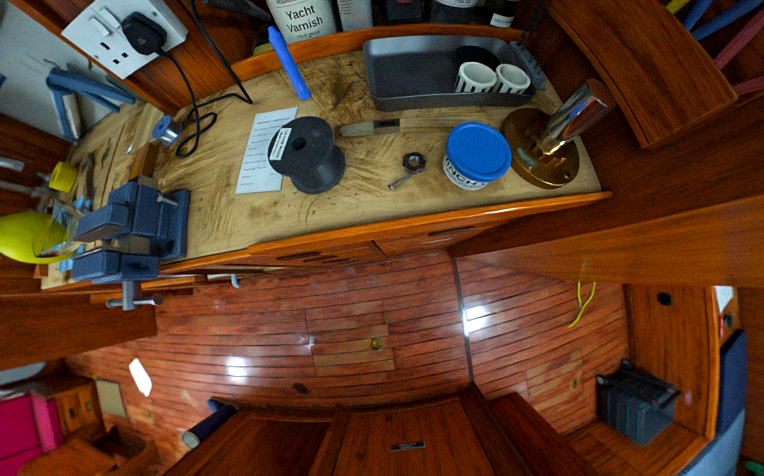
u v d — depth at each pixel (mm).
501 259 803
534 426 668
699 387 467
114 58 112
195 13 104
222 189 218
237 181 219
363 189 215
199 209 213
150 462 712
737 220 90
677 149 111
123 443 780
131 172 207
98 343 594
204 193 217
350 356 1006
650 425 595
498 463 470
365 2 195
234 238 206
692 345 550
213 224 210
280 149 168
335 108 235
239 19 222
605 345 977
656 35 80
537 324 1022
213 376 962
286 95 242
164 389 921
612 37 118
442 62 248
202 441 588
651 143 122
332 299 1060
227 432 683
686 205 112
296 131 172
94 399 807
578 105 134
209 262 203
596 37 134
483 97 213
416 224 193
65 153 250
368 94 239
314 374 985
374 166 219
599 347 979
